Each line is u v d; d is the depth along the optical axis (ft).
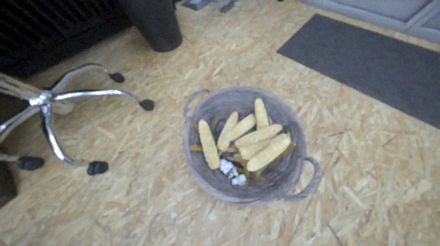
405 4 2.375
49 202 1.457
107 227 1.332
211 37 2.774
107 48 2.739
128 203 1.423
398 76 2.067
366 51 2.362
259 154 1.127
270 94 1.456
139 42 2.793
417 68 2.126
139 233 1.299
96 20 2.357
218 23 3.015
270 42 2.617
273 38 2.673
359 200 1.353
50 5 1.913
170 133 1.786
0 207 1.439
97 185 1.519
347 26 2.737
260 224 1.294
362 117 1.783
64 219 1.378
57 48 2.497
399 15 2.499
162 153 1.663
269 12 3.151
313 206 1.345
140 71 2.377
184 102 2.018
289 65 2.298
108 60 2.557
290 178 1.078
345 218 1.290
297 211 1.331
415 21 2.387
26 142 1.809
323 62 2.276
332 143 1.636
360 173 1.468
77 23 2.213
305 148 1.162
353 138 1.655
